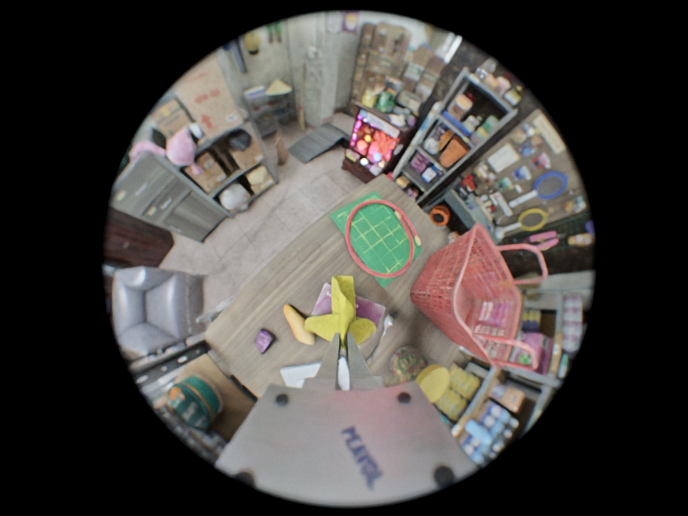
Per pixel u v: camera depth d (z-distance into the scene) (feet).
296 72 2.950
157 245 2.488
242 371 0.858
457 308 1.409
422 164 3.493
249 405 0.776
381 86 2.217
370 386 0.171
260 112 4.012
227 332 0.920
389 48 2.086
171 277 2.065
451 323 0.814
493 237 2.932
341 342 0.397
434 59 2.255
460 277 0.691
